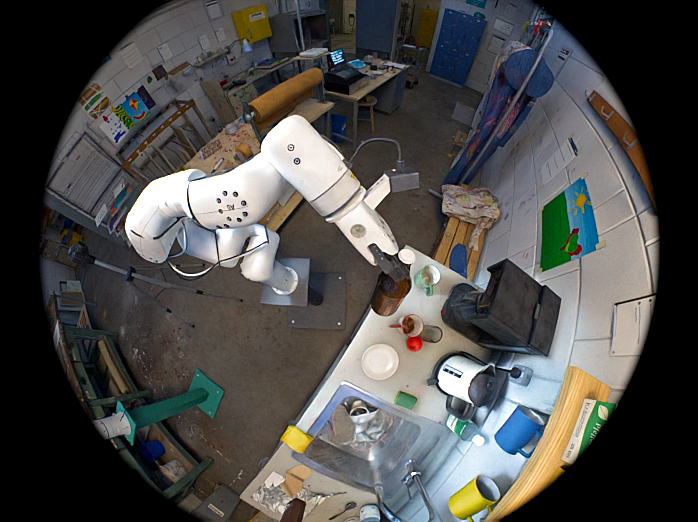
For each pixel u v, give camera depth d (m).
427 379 0.610
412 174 0.237
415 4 3.527
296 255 1.754
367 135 2.380
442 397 0.577
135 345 1.337
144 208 0.226
